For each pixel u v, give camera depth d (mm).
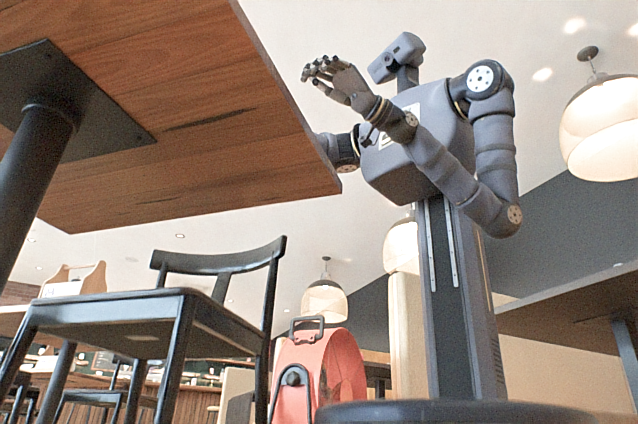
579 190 3861
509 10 2652
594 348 2209
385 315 6202
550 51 2901
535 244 4145
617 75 2471
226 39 643
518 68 3036
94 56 681
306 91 3310
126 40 652
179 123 813
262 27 2829
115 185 1015
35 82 727
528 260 4171
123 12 610
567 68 3019
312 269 6464
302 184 979
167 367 773
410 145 929
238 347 1049
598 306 1636
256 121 799
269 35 2881
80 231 1241
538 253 4087
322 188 990
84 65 698
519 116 3453
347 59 3028
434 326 1028
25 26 638
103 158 922
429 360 1004
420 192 1153
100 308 896
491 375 917
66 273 2204
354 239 5518
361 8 2680
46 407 2180
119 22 625
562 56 2933
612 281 1414
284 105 760
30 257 7605
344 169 1297
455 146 1033
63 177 994
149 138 846
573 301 1599
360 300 6980
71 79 717
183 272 1397
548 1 2590
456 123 1042
